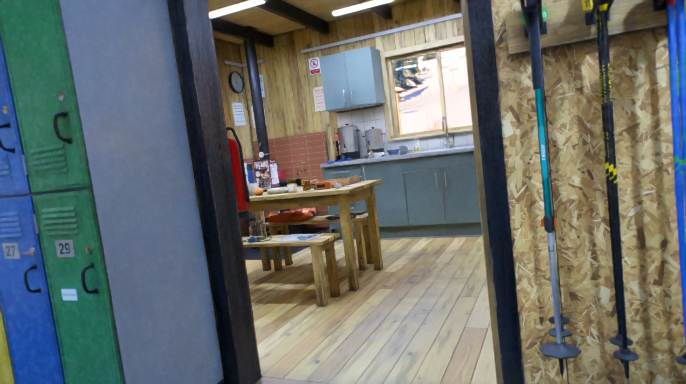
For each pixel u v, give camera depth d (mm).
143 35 1796
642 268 1383
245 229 6015
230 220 2081
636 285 1395
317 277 3110
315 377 2142
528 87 1440
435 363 2137
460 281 3316
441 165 4755
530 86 1437
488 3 1448
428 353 2247
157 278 1771
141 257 1711
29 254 1710
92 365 1650
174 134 1903
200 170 1990
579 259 1447
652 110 1321
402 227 5081
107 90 1632
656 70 1306
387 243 4929
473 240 4582
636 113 1337
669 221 1340
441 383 1957
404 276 3612
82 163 1536
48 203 1631
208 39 2036
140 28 1785
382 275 3714
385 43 5415
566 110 1407
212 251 2022
